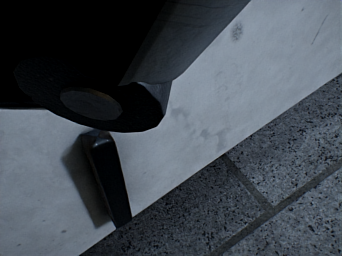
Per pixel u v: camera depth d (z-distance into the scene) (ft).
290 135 1.939
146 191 1.049
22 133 0.588
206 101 0.858
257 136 1.994
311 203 1.688
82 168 0.765
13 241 0.824
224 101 0.911
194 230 1.765
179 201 1.882
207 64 0.745
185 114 0.846
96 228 1.037
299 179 1.776
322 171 1.770
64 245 0.997
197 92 0.804
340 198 1.667
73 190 0.810
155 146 0.878
